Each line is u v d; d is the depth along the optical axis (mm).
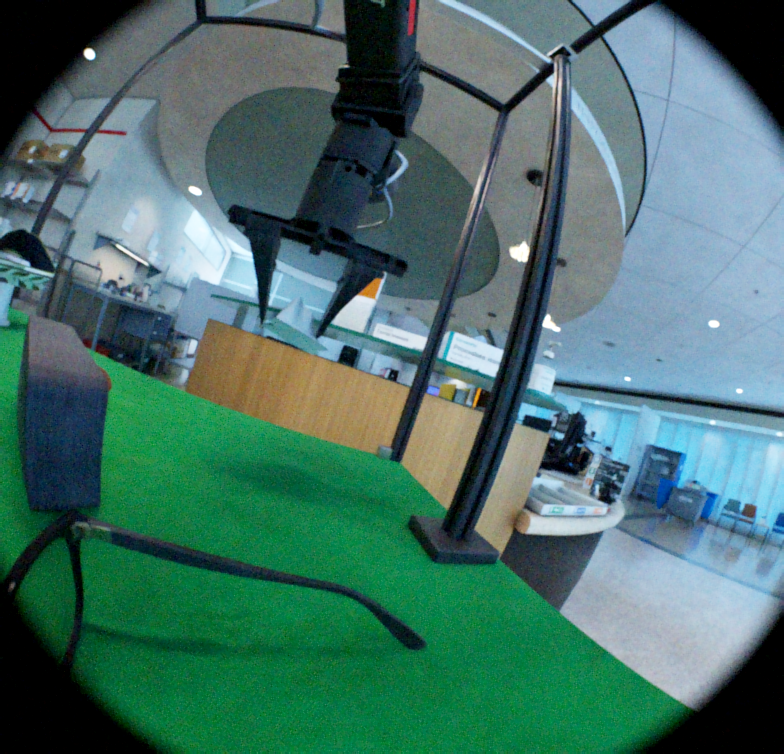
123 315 2808
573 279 2387
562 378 11108
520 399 230
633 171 1753
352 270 246
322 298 6903
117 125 1379
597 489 1349
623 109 1239
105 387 95
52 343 91
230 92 1194
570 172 1278
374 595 139
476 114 1148
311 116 1439
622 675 75
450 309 491
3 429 72
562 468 2052
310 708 56
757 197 957
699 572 1791
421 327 11387
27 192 842
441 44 773
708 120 797
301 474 285
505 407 226
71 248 1478
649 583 1658
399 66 172
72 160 248
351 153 213
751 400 4101
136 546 61
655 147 1377
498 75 861
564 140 246
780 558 1612
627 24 546
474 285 3460
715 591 1286
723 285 2195
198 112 1368
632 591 1535
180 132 1598
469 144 1387
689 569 1906
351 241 261
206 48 777
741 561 1924
